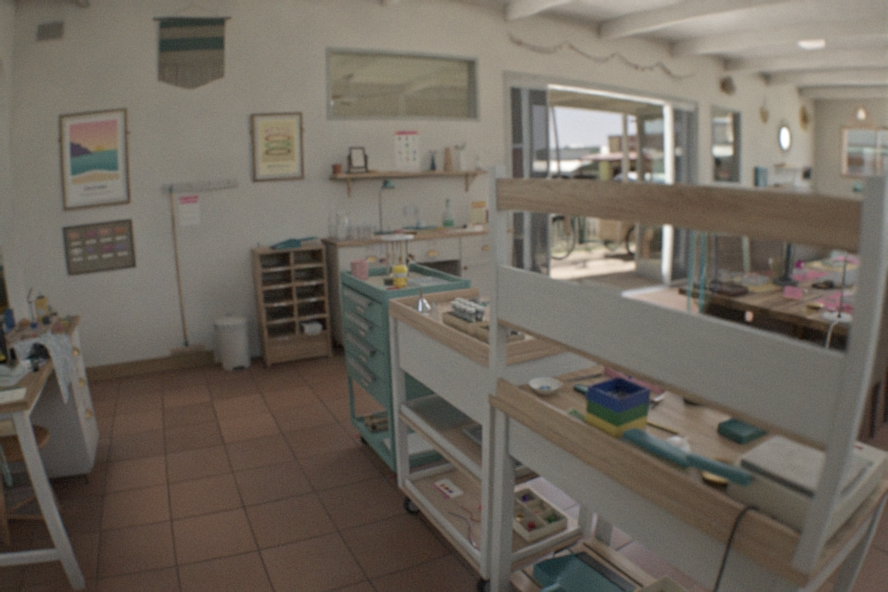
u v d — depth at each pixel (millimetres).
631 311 921
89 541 1830
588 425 1068
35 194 3221
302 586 1719
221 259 3972
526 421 1247
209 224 3882
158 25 3394
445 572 1805
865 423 2524
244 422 3046
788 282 2699
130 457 2559
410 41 4317
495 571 1486
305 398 3408
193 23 3496
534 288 1168
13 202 3124
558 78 5050
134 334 3751
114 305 3645
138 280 3703
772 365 674
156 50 3432
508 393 1307
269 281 4079
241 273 4063
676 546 884
